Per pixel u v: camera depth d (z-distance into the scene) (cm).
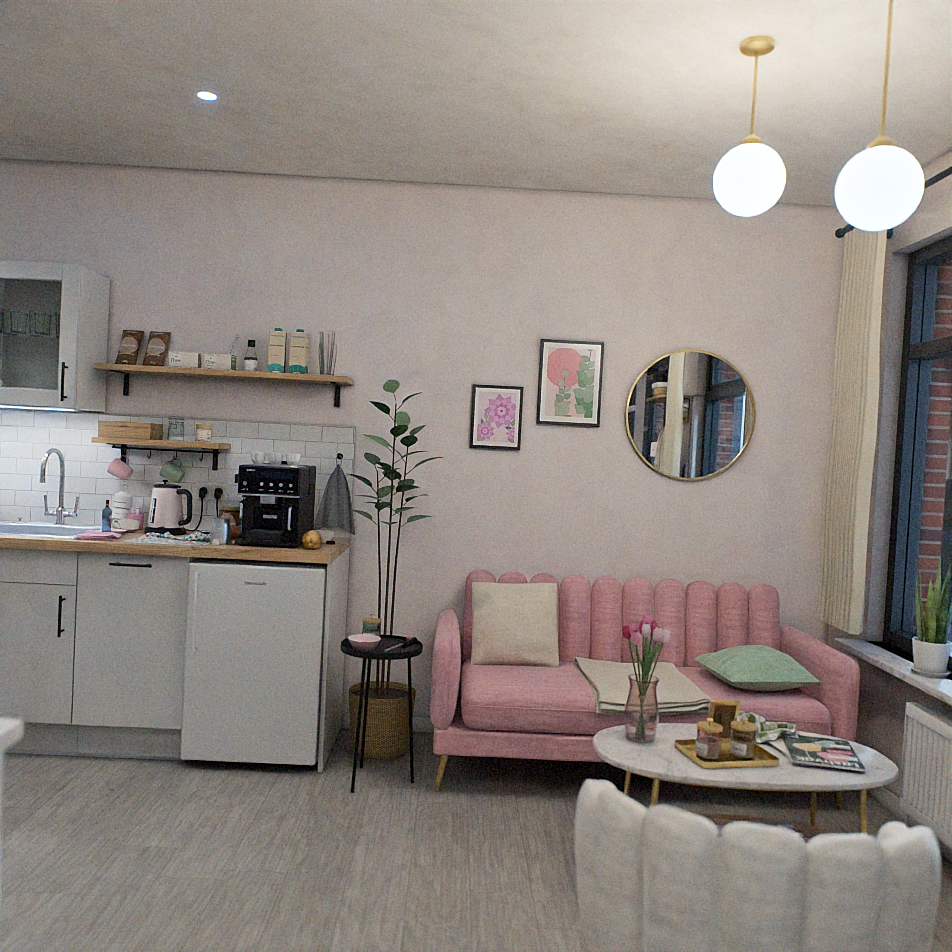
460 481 412.3
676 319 411.5
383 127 338.8
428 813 322.6
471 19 250.2
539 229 409.1
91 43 278.6
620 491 413.7
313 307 408.5
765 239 411.0
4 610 352.8
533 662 372.4
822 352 413.2
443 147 357.8
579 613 391.4
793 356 413.0
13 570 352.3
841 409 361.9
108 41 276.5
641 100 300.5
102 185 405.0
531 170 381.0
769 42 251.2
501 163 373.9
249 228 406.8
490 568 413.8
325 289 408.3
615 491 413.7
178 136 361.2
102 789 328.9
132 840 289.0
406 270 408.7
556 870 283.6
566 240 409.5
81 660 353.9
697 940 155.8
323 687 356.0
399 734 377.1
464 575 413.7
